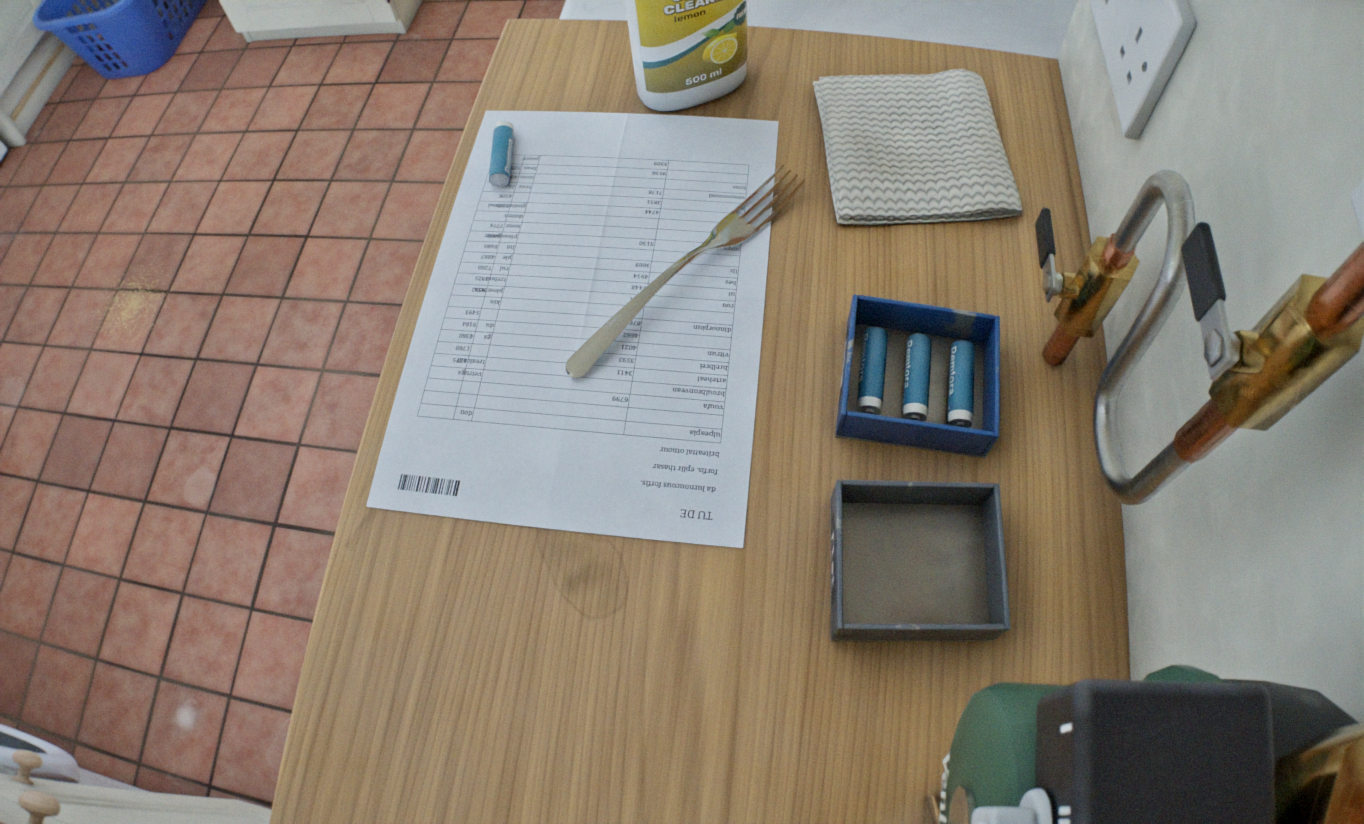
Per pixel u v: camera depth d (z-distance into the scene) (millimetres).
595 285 505
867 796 376
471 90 1874
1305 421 267
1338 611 235
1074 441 451
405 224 1704
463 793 382
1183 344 374
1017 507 436
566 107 574
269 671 1305
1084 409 460
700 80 545
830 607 417
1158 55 386
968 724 225
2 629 1335
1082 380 468
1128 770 155
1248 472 305
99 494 1457
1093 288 395
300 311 1620
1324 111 257
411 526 443
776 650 409
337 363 1562
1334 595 239
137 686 1291
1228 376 248
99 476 1472
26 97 1920
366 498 451
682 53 519
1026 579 419
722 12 502
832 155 529
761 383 473
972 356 460
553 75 589
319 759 389
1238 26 318
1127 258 377
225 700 1282
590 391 474
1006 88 572
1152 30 392
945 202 516
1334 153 252
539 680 406
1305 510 262
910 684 399
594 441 460
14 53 1823
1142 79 407
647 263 511
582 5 729
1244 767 152
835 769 383
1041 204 525
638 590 425
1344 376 245
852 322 456
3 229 1792
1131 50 422
